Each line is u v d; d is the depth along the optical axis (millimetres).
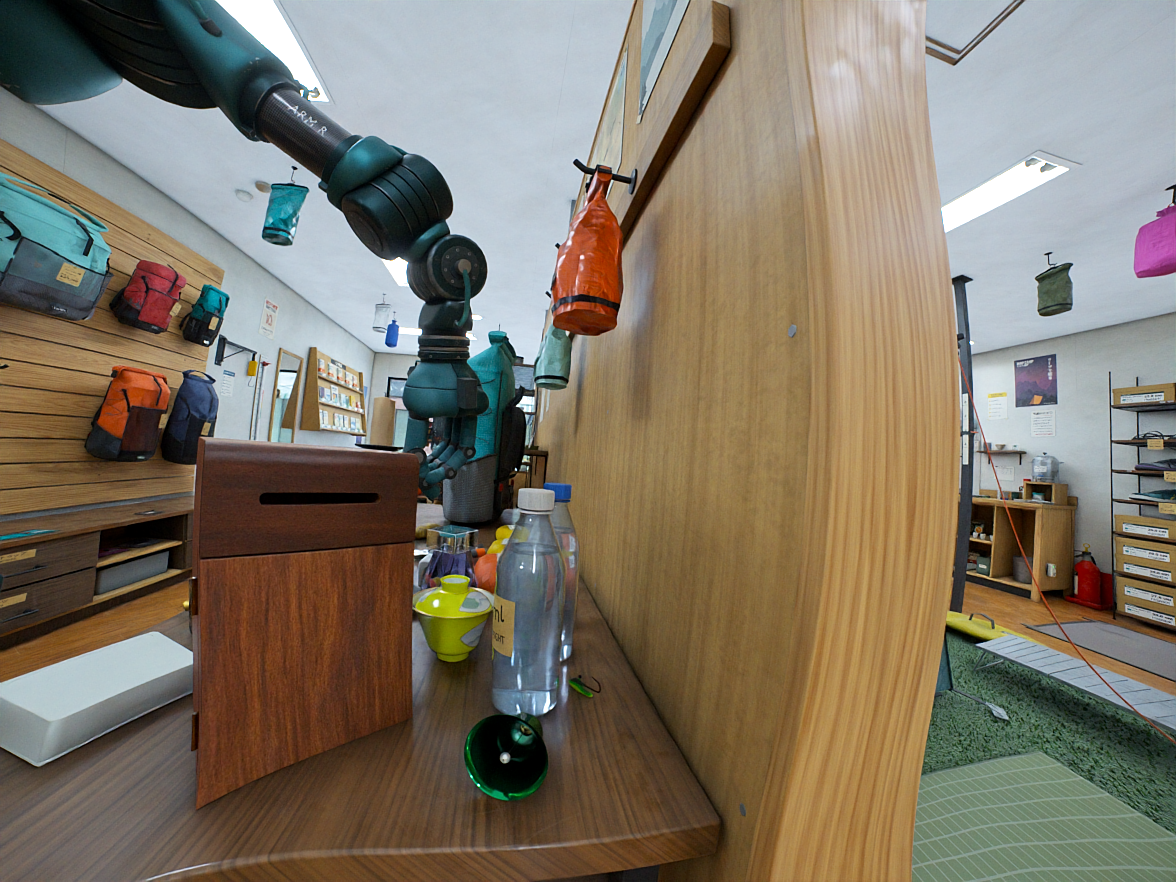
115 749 213
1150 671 1675
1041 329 2813
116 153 1637
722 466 288
